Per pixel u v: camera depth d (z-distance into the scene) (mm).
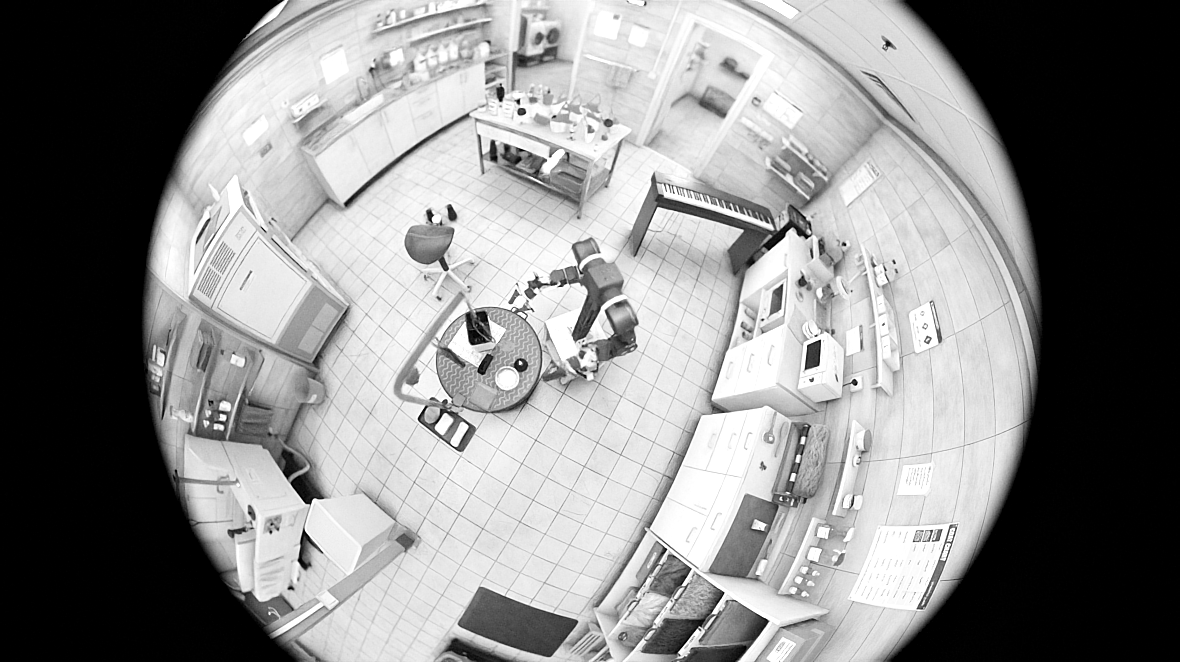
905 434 633
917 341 747
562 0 3117
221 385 505
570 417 1917
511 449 1749
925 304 731
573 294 2283
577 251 993
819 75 1284
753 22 1195
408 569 1175
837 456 1020
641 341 2249
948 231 540
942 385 495
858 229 1548
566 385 1998
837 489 885
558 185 2409
